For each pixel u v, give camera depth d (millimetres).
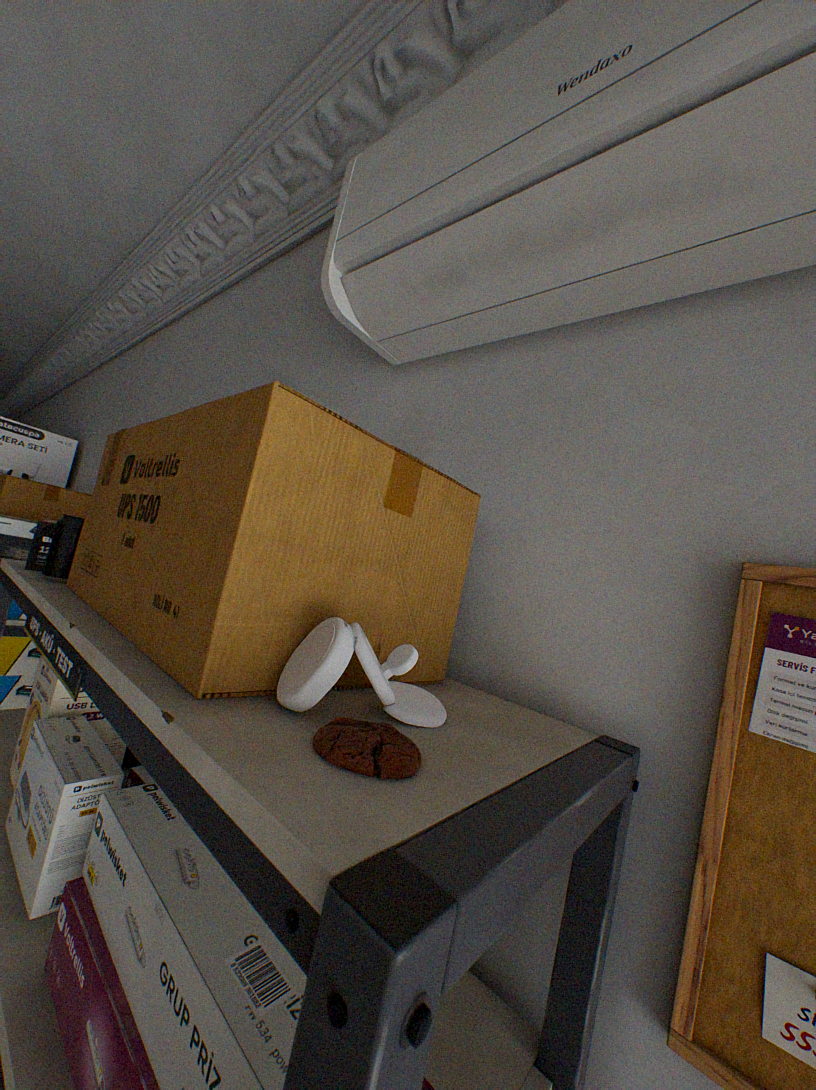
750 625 421
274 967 294
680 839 436
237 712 322
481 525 659
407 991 150
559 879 498
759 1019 372
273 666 375
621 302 568
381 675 346
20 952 429
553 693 543
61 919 413
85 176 1430
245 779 231
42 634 542
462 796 264
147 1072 289
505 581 615
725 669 439
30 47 1061
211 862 378
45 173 1454
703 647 455
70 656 450
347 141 1039
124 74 1078
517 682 575
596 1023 450
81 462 2410
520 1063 424
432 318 686
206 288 1631
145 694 319
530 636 576
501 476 653
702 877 408
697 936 402
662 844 444
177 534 421
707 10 374
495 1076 408
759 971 378
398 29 853
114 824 407
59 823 473
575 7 471
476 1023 455
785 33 338
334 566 412
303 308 1143
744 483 460
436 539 526
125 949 347
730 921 396
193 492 416
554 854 262
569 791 306
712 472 480
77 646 443
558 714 534
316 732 301
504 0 752
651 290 538
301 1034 161
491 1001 483
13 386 4213
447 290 629
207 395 1444
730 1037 381
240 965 290
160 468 494
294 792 229
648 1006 427
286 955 305
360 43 895
